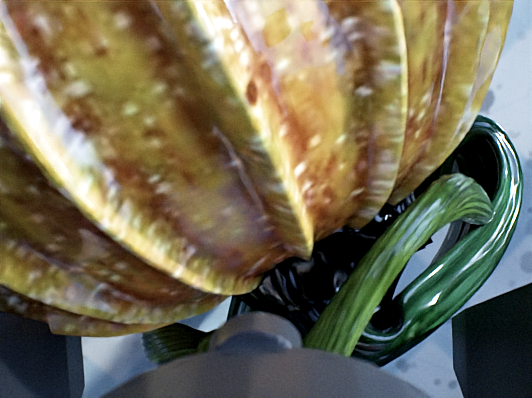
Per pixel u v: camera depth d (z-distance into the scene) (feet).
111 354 0.901
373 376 0.345
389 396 0.330
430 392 0.950
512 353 0.565
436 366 0.947
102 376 0.902
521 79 0.917
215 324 0.910
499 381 0.587
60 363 0.631
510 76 0.916
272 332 0.360
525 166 0.930
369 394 0.323
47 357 0.611
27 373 0.581
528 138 0.927
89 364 0.899
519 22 0.909
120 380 0.905
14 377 0.564
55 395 0.621
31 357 0.587
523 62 0.915
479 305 0.610
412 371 0.944
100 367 0.901
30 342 0.586
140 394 0.334
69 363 0.648
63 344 0.636
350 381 0.331
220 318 0.910
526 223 0.939
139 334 0.902
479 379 0.619
